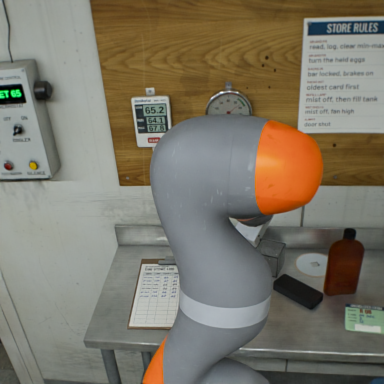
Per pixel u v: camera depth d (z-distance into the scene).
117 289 1.511
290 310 1.363
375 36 1.139
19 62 1.312
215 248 0.662
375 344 1.234
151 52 1.261
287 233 1.544
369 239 1.506
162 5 1.182
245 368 0.812
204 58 1.249
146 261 1.599
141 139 1.404
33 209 1.675
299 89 1.258
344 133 1.311
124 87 1.335
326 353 1.234
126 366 2.142
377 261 1.484
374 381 1.608
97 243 1.724
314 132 1.320
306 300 1.350
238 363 0.823
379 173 1.366
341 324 1.301
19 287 1.936
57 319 2.020
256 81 1.264
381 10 1.101
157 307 1.423
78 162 1.527
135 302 1.449
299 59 1.209
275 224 1.552
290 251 1.567
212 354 0.726
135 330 1.367
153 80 1.309
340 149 1.342
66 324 2.030
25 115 1.359
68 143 1.490
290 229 1.533
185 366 0.752
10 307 2.013
